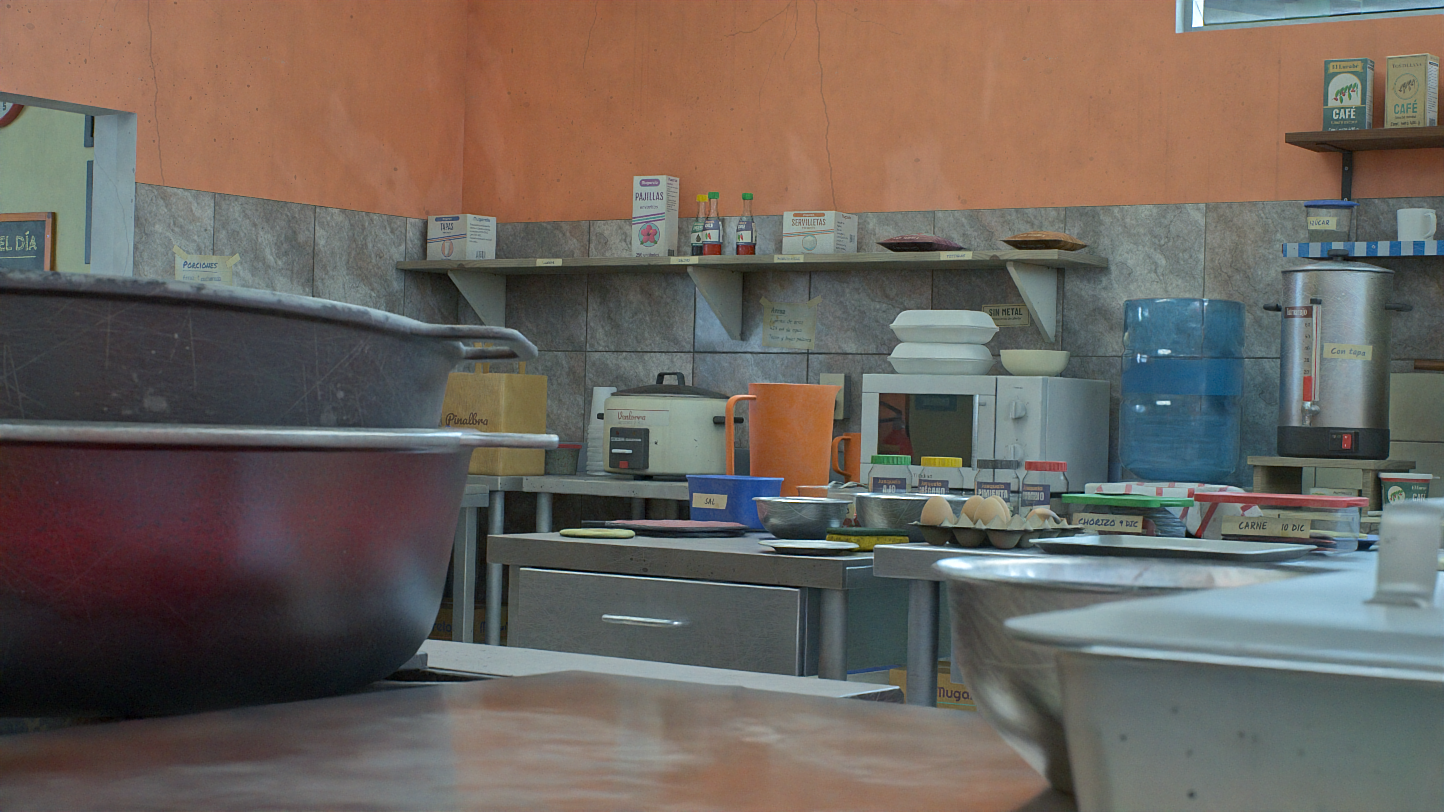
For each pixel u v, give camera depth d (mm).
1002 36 5775
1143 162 5561
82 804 923
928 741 1177
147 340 1425
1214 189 5461
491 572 5798
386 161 6464
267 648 1465
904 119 5923
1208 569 1138
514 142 6622
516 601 3406
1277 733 615
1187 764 629
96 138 5811
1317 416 4874
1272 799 618
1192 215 5489
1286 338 4945
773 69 6145
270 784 985
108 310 1414
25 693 1406
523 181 6601
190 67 5870
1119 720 637
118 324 1417
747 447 6165
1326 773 609
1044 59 5710
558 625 3331
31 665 1394
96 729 1134
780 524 3494
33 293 1398
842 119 6025
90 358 1412
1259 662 603
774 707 1298
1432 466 5148
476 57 6706
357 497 1496
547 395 6537
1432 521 700
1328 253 4966
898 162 5930
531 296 6576
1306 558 3031
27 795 940
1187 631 629
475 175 6698
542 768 1051
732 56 6217
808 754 1119
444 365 1658
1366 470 4803
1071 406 5370
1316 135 5115
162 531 1407
